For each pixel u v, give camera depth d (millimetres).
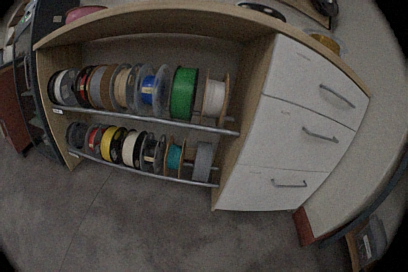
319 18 329
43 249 186
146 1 199
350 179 301
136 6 206
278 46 231
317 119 308
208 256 446
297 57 234
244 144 395
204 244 497
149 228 528
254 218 628
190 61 619
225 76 429
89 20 212
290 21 416
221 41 548
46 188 483
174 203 675
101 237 417
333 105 272
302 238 452
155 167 563
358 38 172
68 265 214
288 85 276
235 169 443
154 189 730
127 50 598
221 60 601
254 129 355
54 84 372
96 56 611
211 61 609
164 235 513
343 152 355
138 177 782
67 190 549
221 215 641
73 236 353
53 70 402
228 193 522
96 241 390
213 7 205
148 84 409
